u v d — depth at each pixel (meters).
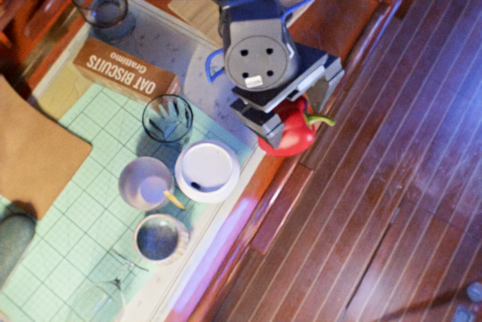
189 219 0.722
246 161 0.750
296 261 1.527
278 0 0.396
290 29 0.810
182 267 0.708
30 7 0.826
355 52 0.769
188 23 0.810
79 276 0.701
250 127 0.533
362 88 1.682
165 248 0.701
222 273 0.680
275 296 1.500
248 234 0.694
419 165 1.607
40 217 0.720
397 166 1.607
